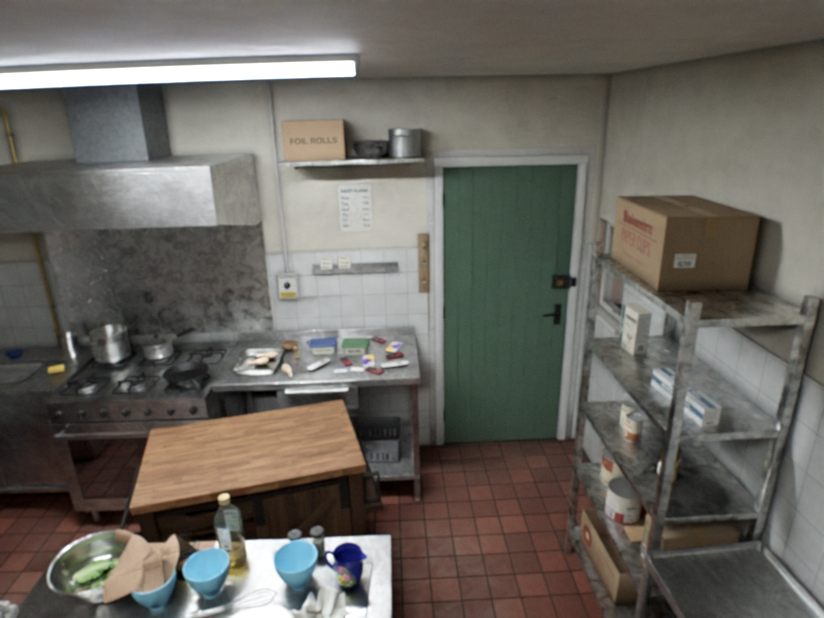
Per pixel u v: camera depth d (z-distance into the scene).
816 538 1.739
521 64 2.504
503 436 4.101
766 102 1.919
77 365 3.424
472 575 2.922
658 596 2.083
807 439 1.773
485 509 3.411
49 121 3.234
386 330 3.749
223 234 3.496
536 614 2.679
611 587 2.546
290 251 3.561
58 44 1.402
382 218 3.512
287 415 2.774
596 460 3.731
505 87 3.275
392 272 3.629
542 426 4.085
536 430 4.095
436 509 3.423
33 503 3.535
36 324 3.653
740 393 2.094
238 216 2.950
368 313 3.720
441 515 3.370
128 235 3.473
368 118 3.305
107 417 3.058
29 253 3.496
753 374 2.044
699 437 1.843
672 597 1.725
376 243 3.566
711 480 2.147
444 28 1.366
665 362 2.368
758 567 1.851
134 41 1.413
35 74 1.851
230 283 3.606
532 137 3.379
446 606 2.740
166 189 2.517
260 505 2.301
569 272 3.700
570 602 2.740
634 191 3.019
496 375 3.927
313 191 3.438
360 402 3.946
